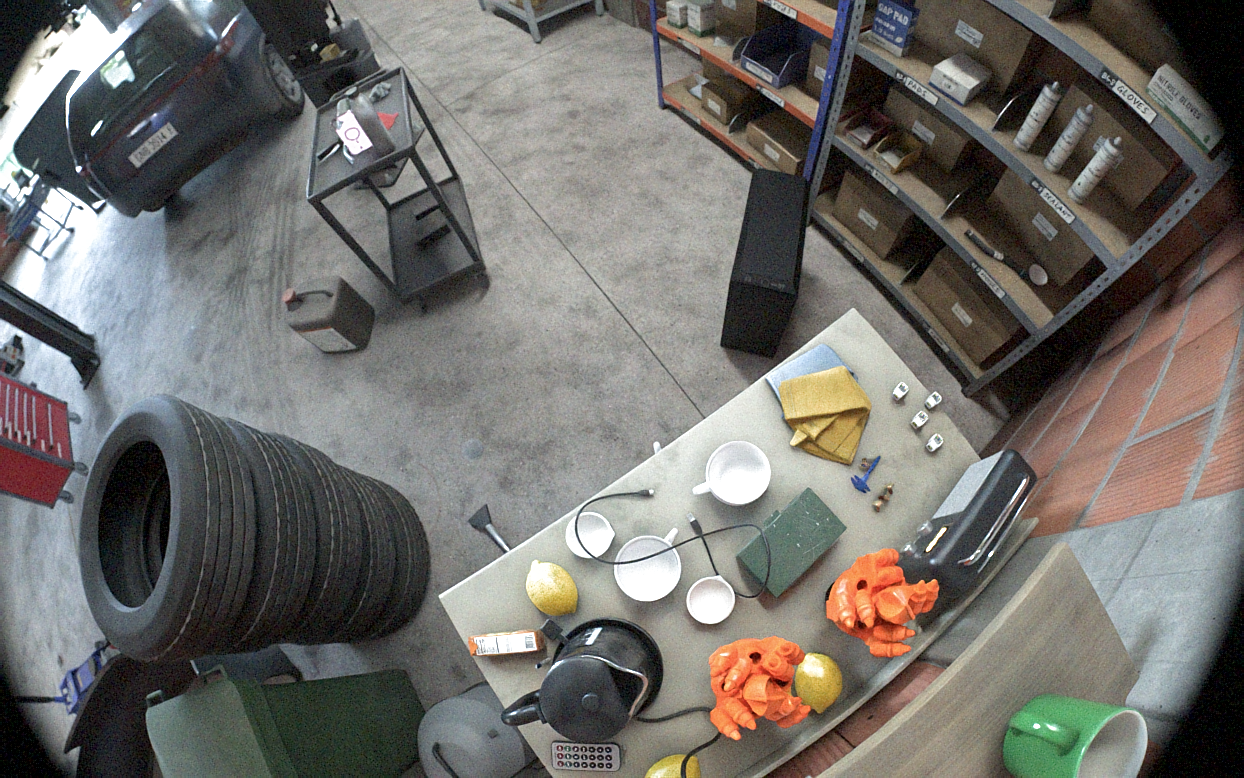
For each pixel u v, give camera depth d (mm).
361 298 2035
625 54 2647
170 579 684
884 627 513
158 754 675
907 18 960
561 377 1902
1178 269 807
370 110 1207
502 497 1764
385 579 1408
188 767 658
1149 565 310
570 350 1938
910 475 762
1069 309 986
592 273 2054
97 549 766
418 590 1590
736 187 2126
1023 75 939
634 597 705
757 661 571
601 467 1754
